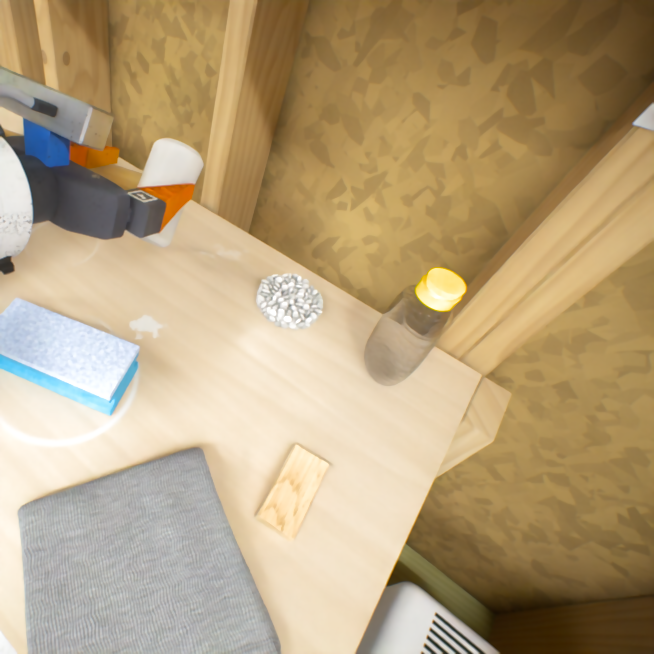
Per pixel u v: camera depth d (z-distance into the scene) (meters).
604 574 0.798
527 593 0.956
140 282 0.603
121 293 0.587
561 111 0.486
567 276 0.449
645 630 0.730
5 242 0.269
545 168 0.522
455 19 0.500
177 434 0.468
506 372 0.699
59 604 0.349
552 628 0.890
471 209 0.599
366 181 0.674
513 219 0.573
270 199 0.815
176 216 0.422
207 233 0.684
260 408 0.498
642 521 0.695
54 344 0.469
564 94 0.477
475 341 0.555
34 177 0.294
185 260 0.640
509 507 0.852
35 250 0.623
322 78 0.631
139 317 0.564
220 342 0.552
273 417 0.493
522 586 0.953
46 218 0.319
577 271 0.441
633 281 0.530
